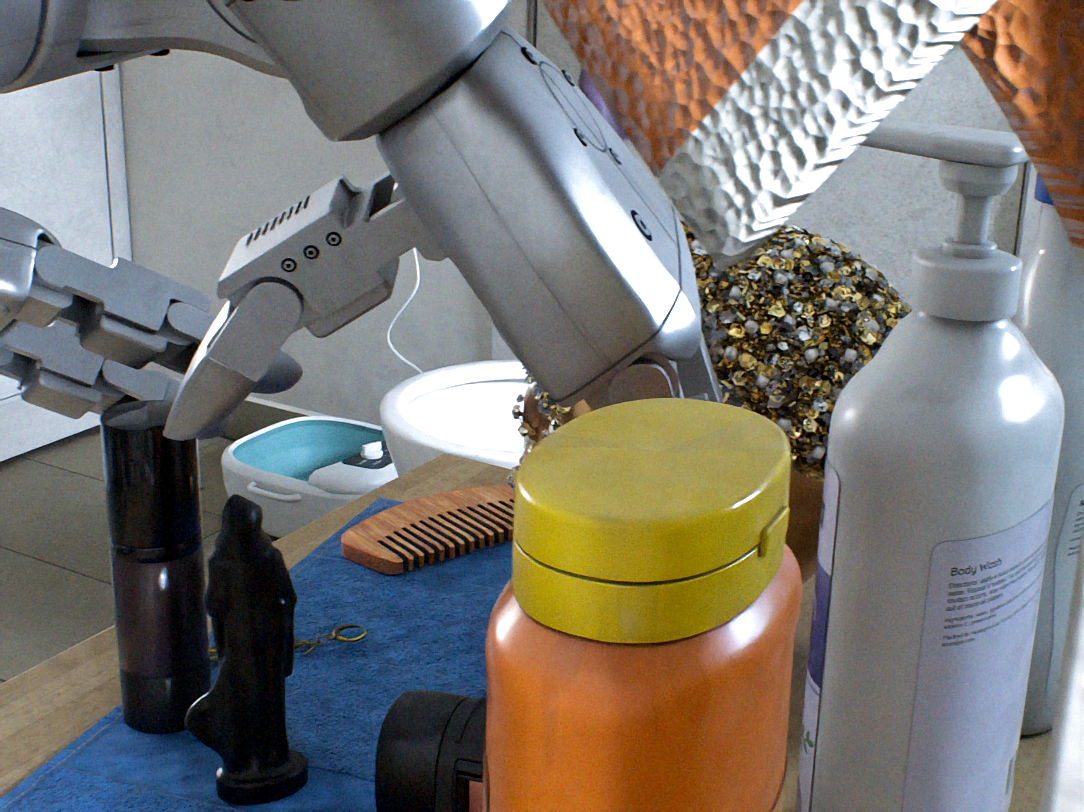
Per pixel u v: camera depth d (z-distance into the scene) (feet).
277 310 1.208
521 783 0.837
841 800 1.523
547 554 0.817
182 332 1.729
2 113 9.066
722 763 0.852
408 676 2.010
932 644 1.441
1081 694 0.487
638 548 0.796
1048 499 1.505
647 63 0.510
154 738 1.851
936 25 0.427
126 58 1.098
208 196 9.690
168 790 1.748
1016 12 0.464
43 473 9.496
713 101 0.492
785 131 0.474
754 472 0.864
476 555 2.370
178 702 1.849
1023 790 1.822
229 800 1.723
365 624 2.144
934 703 1.463
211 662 2.030
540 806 0.832
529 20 8.173
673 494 0.829
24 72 1.019
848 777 1.510
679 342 1.133
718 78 0.489
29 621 7.660
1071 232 0.504
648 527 0.795
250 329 1.216
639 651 0.816
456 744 1.587
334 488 8.272
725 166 0.495
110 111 9.771
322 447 9.403
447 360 9.079
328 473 8.297
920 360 1.425
